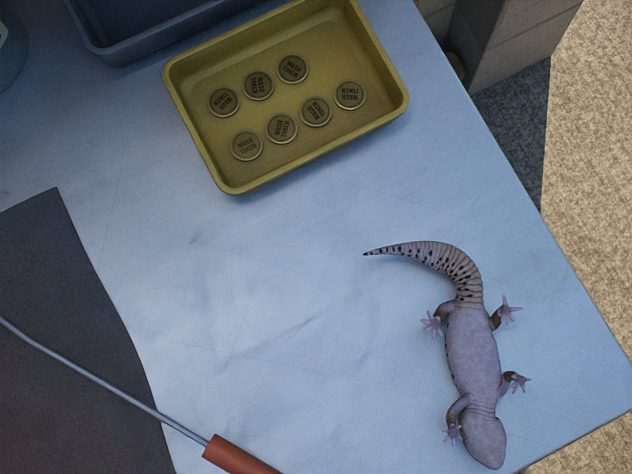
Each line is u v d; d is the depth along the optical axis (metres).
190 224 0.653
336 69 0.681
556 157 1.616
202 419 0.617
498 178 0.662
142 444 0.610
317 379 0.624
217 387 0.623
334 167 0.664
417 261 0.627
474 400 0.601
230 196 0.658
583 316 0.636
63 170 0.663
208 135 0.666
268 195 0.658
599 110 1.639
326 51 0.685
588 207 1.592
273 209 0.656
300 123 0.670
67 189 0.659
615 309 1.545
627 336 1.533
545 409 0.619
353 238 0.650
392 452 0.612
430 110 0.676
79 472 0.606
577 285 0.642
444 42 1.608
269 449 0.612
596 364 0.627
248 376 0.625
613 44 1.672
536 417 0.618
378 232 0.651
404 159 0.666
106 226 0.652
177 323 0.634
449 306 0.619
